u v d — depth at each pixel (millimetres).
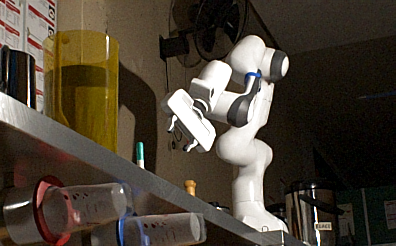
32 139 1083
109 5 3443
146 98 3716
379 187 7874
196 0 4827
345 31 5607
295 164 7222
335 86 7040
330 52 6238
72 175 1299
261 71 2502
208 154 4567
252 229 2170
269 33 5808
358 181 11019
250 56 2349
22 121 1051
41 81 2722
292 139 7271
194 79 2053
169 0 4293
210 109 2098
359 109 7746
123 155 3340
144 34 3826
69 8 2910
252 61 2336
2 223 1199
